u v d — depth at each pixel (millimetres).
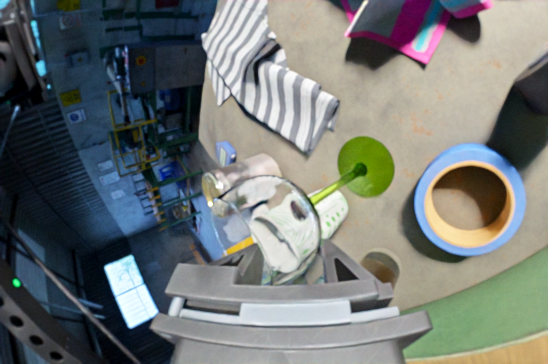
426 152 162
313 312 62
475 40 96
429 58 129
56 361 81
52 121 1975
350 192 245
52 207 2747
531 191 92
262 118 307
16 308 68
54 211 2790
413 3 118
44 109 1771
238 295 69
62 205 2918
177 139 2570
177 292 71
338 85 209
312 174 284
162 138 2750
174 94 2233
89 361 110
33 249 2220
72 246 3743
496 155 100
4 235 1488
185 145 3469
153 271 4941
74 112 2178
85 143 2647
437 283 180
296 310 64
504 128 102
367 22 150
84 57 1734
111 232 4596
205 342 55
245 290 71
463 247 134
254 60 253
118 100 1949
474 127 122
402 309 226
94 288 3899
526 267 91
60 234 3225
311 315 61
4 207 1633
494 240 110
